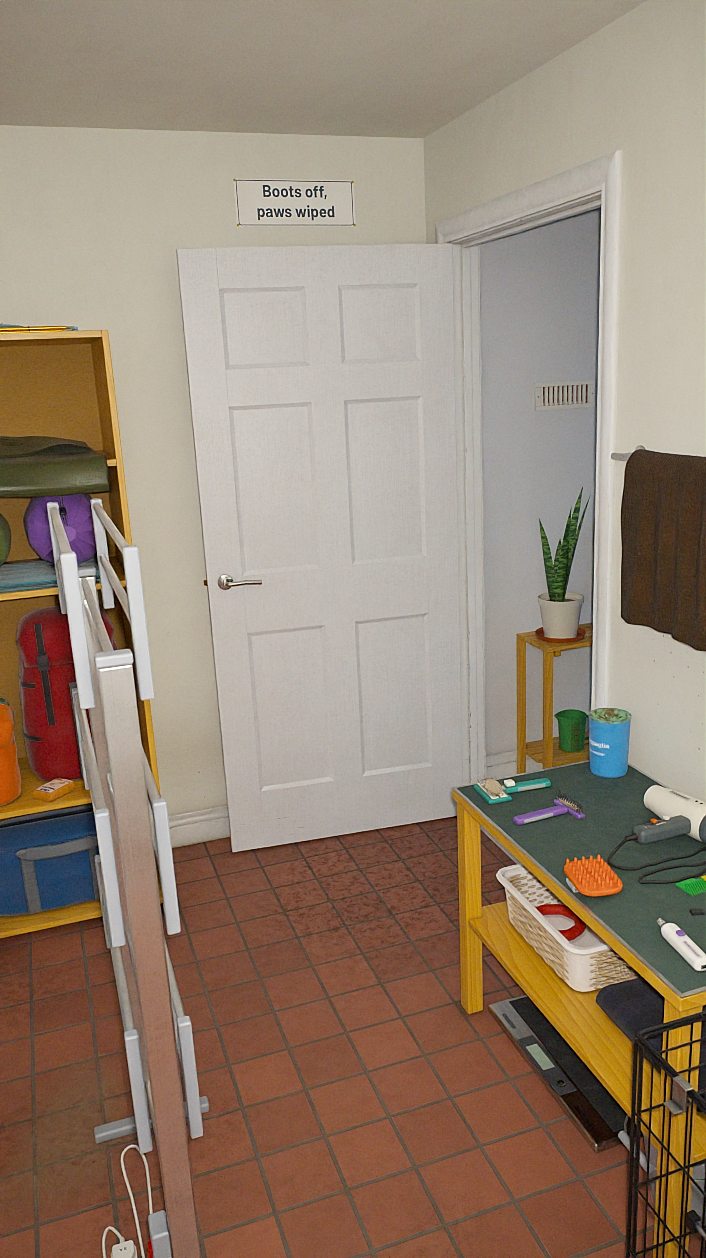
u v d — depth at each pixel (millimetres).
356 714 3316
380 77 2444
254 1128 2116
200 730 3350
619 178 2163
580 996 2073
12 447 2838
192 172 2908
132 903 1305
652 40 2009
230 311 2886
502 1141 2047
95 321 2918
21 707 2934
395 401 3082
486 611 3617
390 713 3350
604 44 2162
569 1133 2060
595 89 2216
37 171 2769
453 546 3248
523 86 2505
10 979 2693
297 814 3356
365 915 2923
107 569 1630
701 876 1877
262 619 3146
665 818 1984
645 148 2076
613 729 2295
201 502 3000
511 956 2225
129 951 1933
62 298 2872
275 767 3293
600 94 2201
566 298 3417
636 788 2274
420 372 3070
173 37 2086
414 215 3165
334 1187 1953
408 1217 1875
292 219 3037
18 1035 2458
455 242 2997
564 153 2368
